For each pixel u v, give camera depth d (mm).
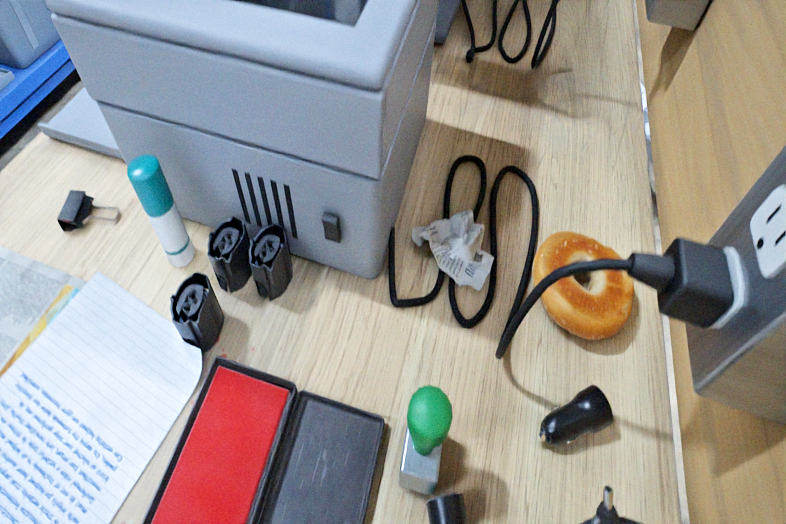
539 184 473
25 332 370
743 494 258
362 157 304
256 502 302
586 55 605
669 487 314
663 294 242
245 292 396
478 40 620
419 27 350
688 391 333
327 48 269
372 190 323
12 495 303
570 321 359
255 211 384
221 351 365
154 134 361
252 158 341
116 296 389
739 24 370
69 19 311
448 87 561
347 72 264
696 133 404
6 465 314
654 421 339
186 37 285
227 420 321
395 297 389
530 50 609
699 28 443
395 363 362
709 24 423
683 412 333
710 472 290
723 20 398
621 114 538
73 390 343
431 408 256
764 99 315
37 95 1736
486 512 304
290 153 324
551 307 368
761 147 307
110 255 415
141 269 407
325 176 328
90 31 309
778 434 242
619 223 445
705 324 234
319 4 296
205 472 302
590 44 620
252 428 318
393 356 365
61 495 304
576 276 410
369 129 286
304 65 270
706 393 239
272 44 273
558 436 316
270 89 291
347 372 357
